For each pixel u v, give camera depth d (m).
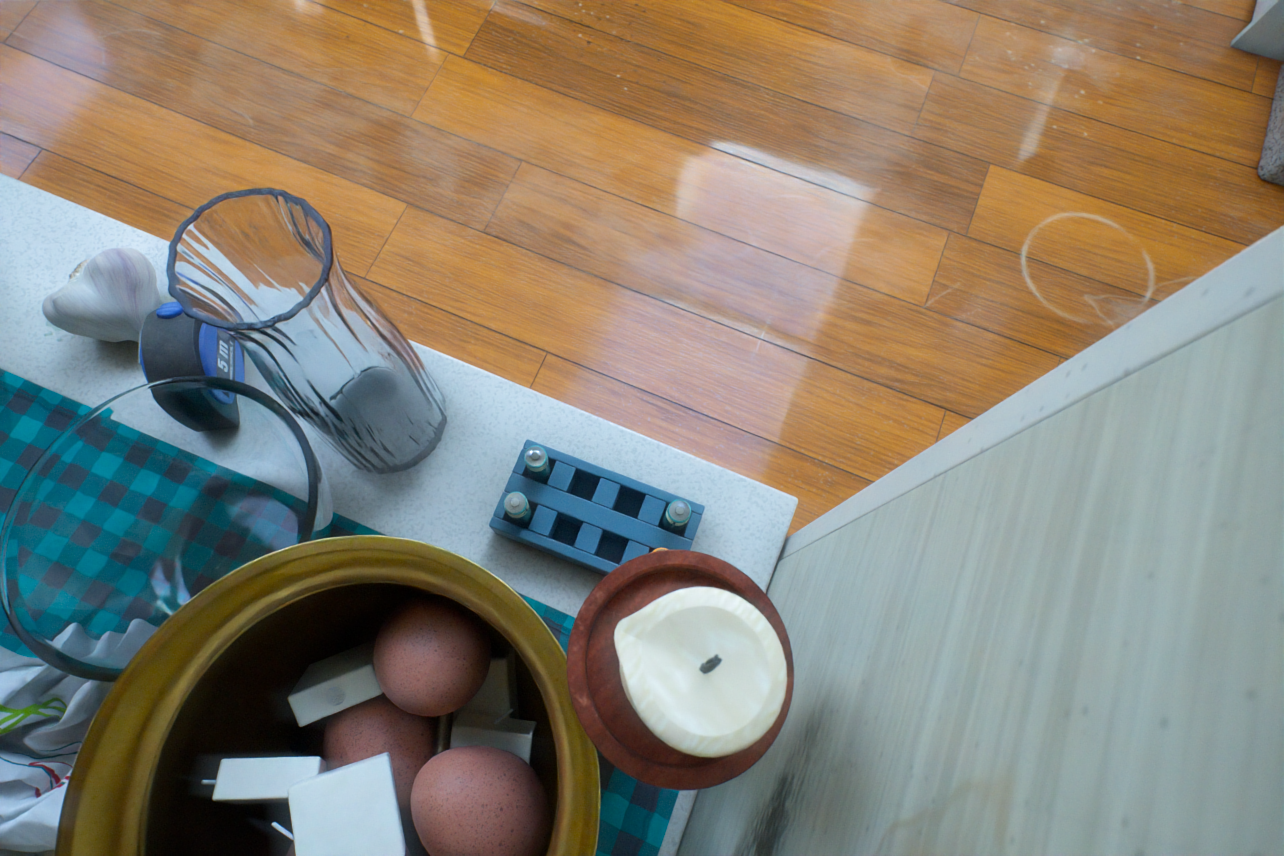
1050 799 0.130
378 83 1.631
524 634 0.302
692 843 0.388
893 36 1.684
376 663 0.354
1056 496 0.168
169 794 0.334
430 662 0.338
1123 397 0.158
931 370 1.434
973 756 0.159
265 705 0.394
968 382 1.427
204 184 1.547
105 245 0.523
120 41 1.655
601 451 0.481
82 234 0.526
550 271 1.493
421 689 0.338
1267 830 0.091
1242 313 0.136
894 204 1.549
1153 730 0.114
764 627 0.172
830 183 1.564
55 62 1.635
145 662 0.295
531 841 0.339
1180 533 0.125
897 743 0.197
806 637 0.327
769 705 0.166
